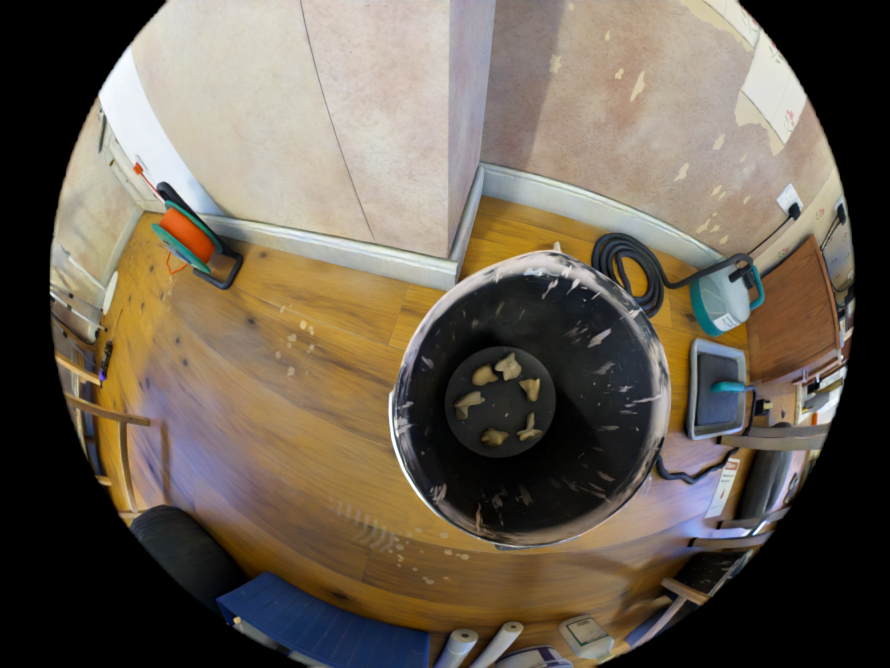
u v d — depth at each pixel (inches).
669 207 18.55
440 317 9.71
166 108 5.70
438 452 10.27
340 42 5.34
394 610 7.56
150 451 9.19
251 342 18.05
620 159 16.94
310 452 14.56
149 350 15.71
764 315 14.94
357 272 21.30
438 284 19.76
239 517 10.02
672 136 12.45
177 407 13.70
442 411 15.39
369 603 7.75
